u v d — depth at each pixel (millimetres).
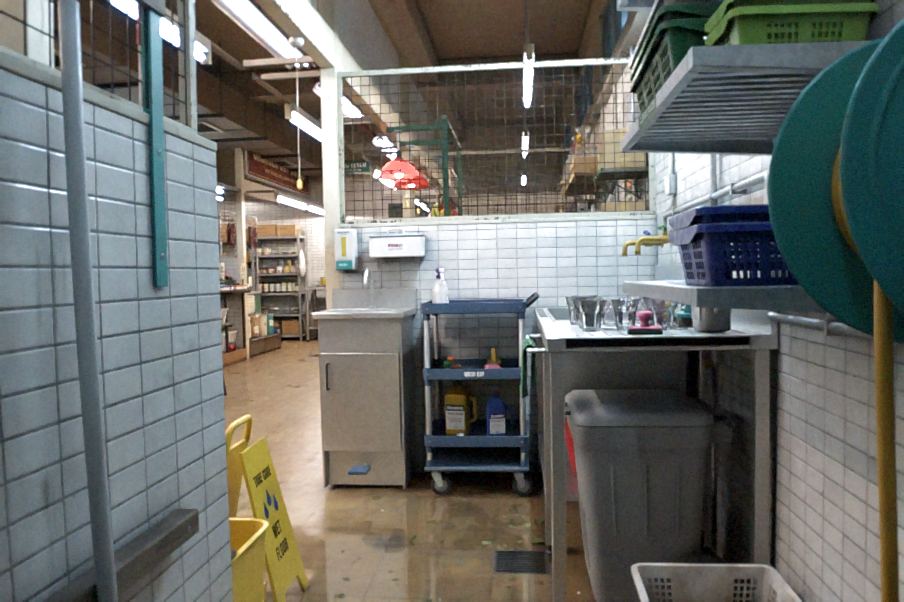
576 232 3445
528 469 3100
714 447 2441
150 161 1101
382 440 3216
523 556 2469
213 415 1314
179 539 1085
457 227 3505
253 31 4852
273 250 11439
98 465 853
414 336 3549
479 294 3506
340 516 2928
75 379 901
